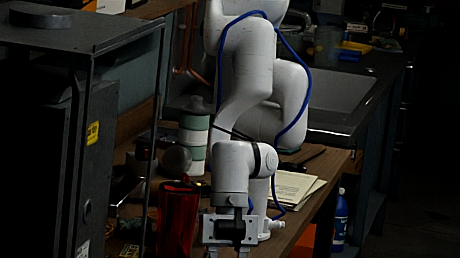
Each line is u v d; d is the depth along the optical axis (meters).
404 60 5.621
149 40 3.964
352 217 5.718
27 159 2.055
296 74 2.909
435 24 6.494
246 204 2.667
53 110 2.030
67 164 1.998
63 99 2.066
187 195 2.723
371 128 5.231
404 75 6.071
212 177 2.672
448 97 8.644
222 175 2.652
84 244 2.222
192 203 2.734
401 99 6.380
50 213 2.064
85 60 3.410
